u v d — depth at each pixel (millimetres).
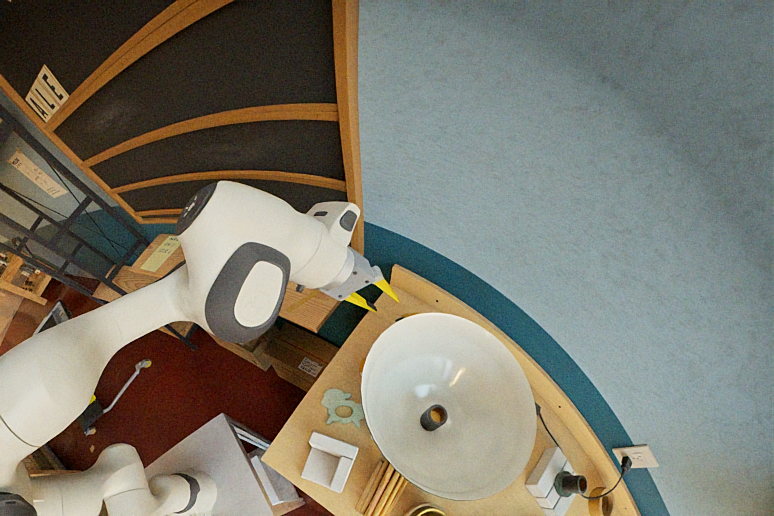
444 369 388
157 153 230
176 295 249
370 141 124
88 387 216
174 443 1724
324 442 509
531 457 437
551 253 119
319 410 584
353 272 236
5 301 2767
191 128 151
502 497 475
